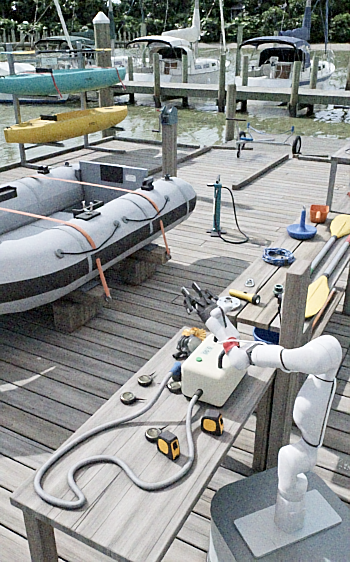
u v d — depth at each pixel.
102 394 2.886
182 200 4.251
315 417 1.508
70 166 4.785
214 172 7.547
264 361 1.578
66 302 3.472
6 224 4.017
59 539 2.059
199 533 2.084
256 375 2.014
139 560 1.305
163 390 1.928
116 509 1.444
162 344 3.355
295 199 6.317
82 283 3.315
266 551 1.672
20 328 3.532
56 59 7.974
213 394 1.803
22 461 2.432
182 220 4.404
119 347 3.320
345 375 3.054
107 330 3.512
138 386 1.949
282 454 1.638
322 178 7.244
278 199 6.312
